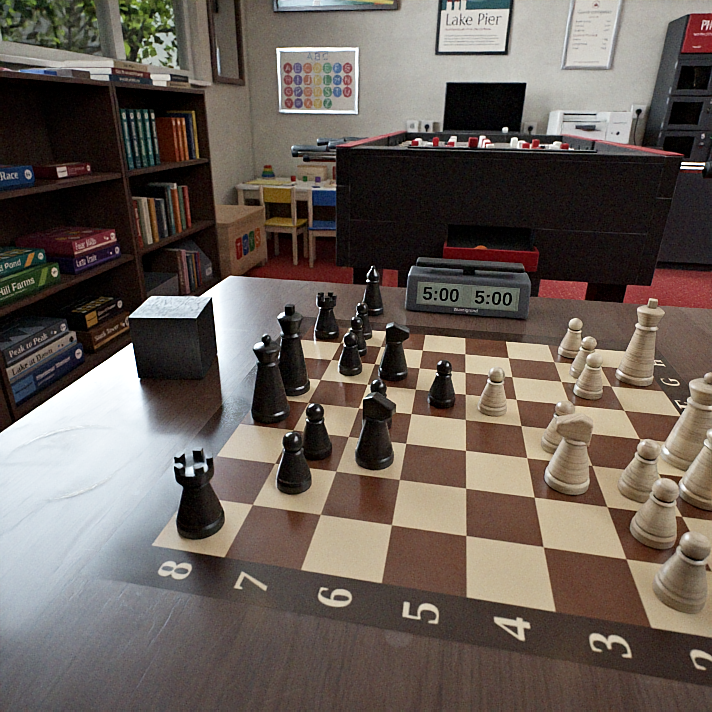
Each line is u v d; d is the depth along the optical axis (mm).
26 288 1721
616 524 365
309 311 751
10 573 320
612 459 435
